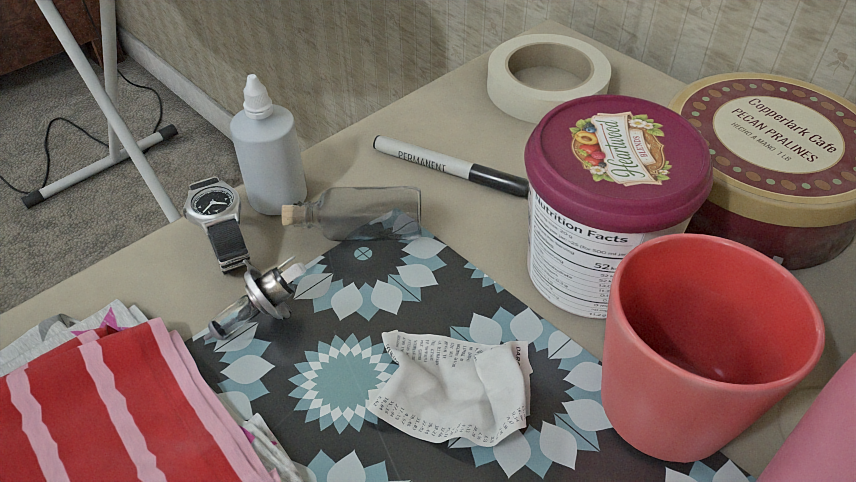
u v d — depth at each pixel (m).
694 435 0.369
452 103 0.653
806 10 0.595
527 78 0.680
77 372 0.426
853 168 0.488
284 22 1.276
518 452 0.411
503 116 0.639
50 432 0.402
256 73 1.478
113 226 1.559
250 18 1.368
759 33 0.635
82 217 1.578
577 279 0.453
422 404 0.427
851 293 0.497
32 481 0.381
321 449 0.413
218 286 0.502
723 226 0.498
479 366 0.438
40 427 0.404
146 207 1.600
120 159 1.691
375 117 0.638
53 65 2.000
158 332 0.451
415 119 0.636
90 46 1.954
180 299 0.494
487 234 0.537
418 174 0.584
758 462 0.410
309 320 0.477
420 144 0.611
